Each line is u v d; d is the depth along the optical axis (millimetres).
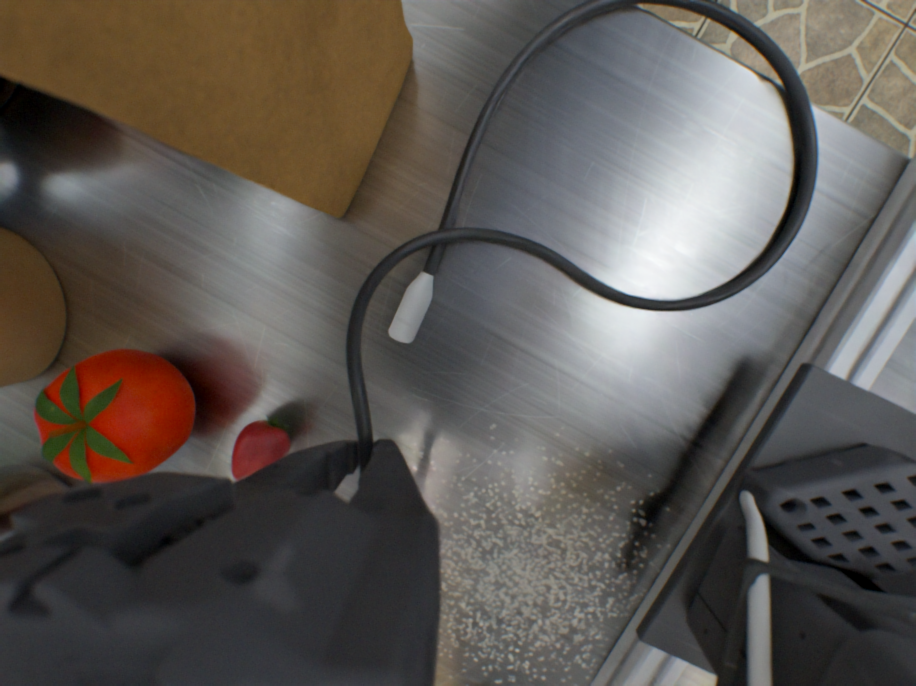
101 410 153
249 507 62
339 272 182
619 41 161
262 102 96
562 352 179
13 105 182
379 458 115
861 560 138
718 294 166
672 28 159
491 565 196
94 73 61
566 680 202
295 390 191
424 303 172
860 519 136
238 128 94
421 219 176
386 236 178
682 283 172
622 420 182
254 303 186
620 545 190
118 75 65
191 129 82
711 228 168
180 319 190
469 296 179
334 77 118
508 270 176
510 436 186
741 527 127
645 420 181
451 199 168
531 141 168
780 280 169
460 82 167
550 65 164
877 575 138
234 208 181
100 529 56
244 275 185
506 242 169
